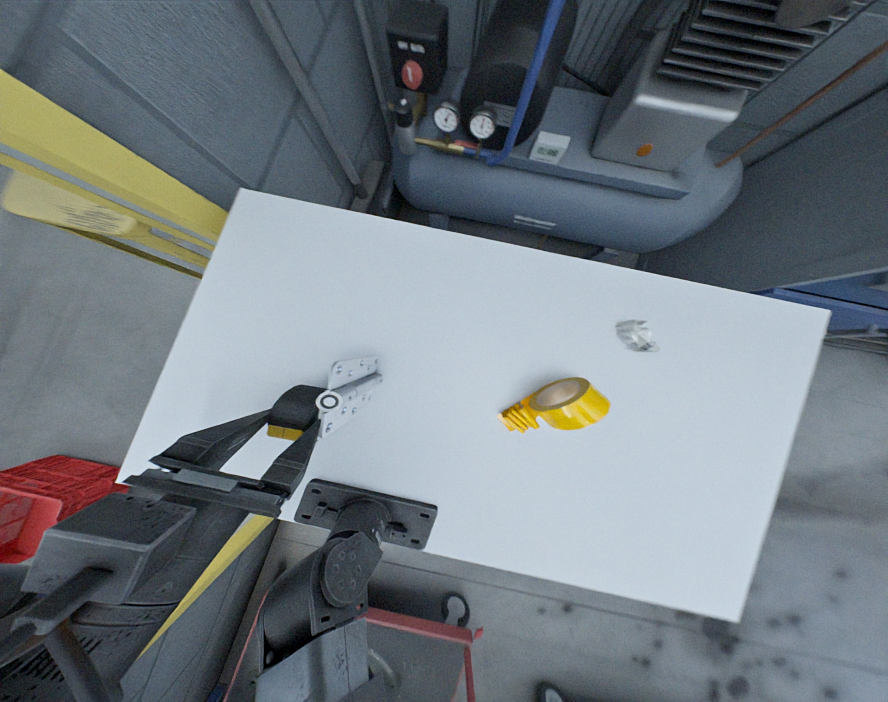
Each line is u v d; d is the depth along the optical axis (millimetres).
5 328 1092
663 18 502
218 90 320
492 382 335
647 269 1018
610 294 341
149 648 563
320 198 578
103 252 1109
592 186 614
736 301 340
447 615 934
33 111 203
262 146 402
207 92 310
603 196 626
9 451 1066
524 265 343
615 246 792
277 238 346
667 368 336
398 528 314
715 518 326
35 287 1101
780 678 1015
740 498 327
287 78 402
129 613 122
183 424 333
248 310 341
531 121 466
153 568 111
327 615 182
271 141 414
